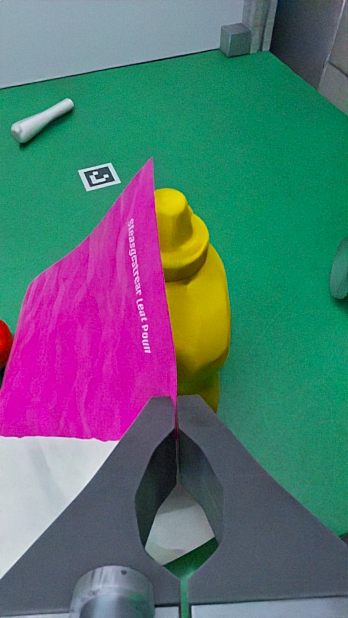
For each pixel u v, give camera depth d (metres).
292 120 0.557
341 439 0.301
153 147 0.518
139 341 0.176
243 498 0.106
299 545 0.093
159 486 0.133
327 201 0.458
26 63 0.592
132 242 0.178
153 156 0.507
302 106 0.579
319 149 0.518
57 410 0.231
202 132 0.539
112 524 0.100
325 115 0.565
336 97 0.875
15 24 0.551
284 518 0.100
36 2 0.541
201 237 0.186
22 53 0.580
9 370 0.280
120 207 0.195
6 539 0.238
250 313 0.367
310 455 0.294
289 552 0.091
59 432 0.227
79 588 0.075
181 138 0.531
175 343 0.195
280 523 0.099
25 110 0.569
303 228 0.433
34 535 0.235
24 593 0.084
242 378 0.330
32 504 0.237
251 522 0.099
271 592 0.083
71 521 0.101
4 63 0.581
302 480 0.284
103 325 0.209
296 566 0.088
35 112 0.566
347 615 0.079
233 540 0.095
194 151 0.514
